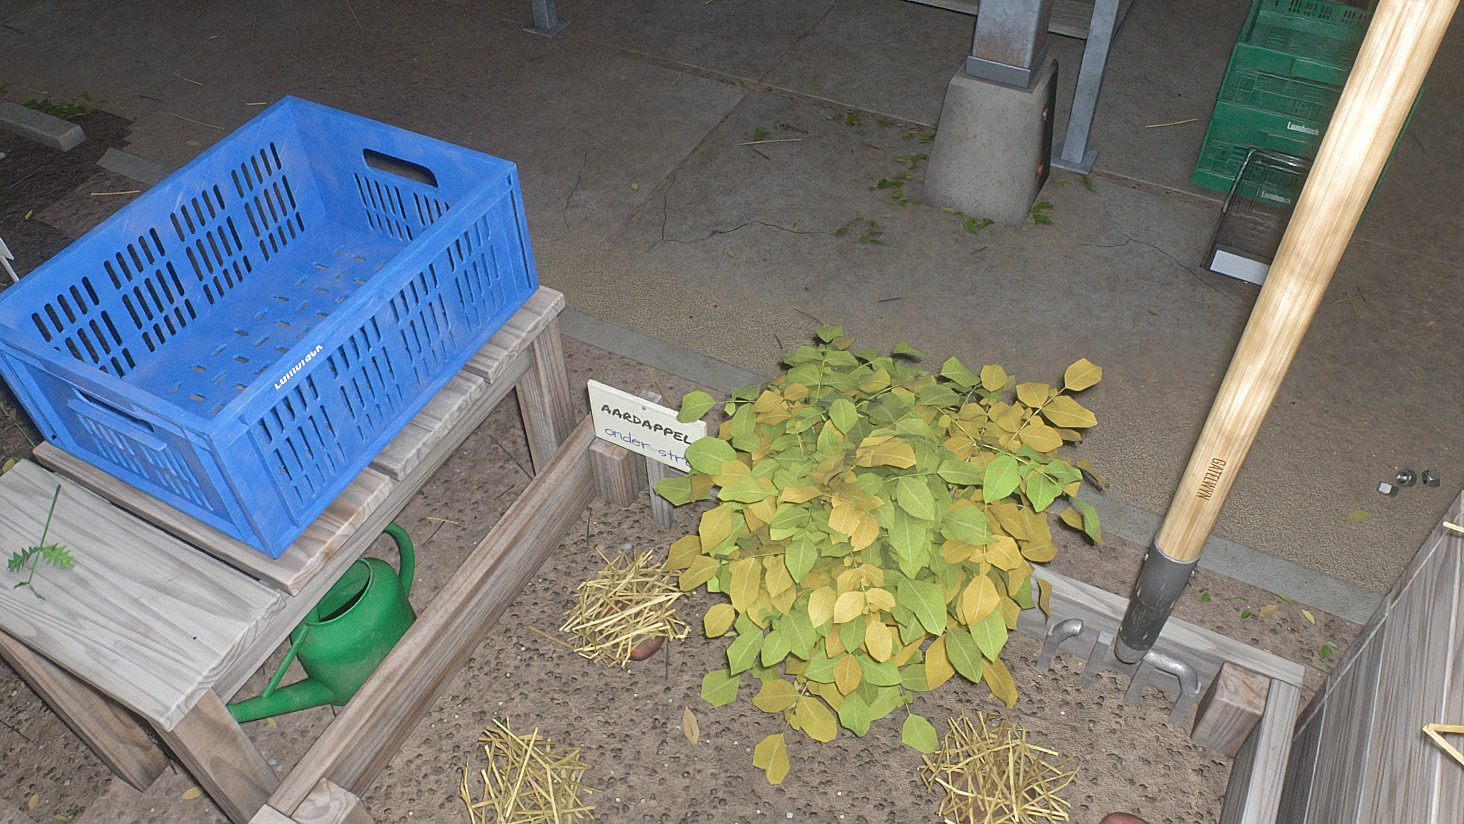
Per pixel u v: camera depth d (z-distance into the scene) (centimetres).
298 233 123.6
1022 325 179.2
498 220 108.5
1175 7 253.3
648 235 197.6
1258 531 149.6
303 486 95.9
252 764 98.9
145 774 126.0
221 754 94.5
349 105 230.4
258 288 119.1
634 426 117.0
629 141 218.6
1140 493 154.6
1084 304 182.5
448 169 110.7
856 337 177.9
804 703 106.0
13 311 95.7
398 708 107.4
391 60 243.0
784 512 92.2
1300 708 131.2
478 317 111.9
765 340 177.9
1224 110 191.5
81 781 127.7
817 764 108.5
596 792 106.6
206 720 91.4
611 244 196.0
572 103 229.0
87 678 88.2
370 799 106.3
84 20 261.4
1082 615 111.2
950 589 94.5
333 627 126.1
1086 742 109.1
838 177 208.7
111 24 259.4
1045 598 102.6
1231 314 180.1
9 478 102.8
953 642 95.1
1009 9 175.0
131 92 236.9
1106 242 193.6
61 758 129.6
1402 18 54.9
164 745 112.8
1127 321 179.4
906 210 201.1
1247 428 76.4
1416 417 163.3
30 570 95.3
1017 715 111.5
